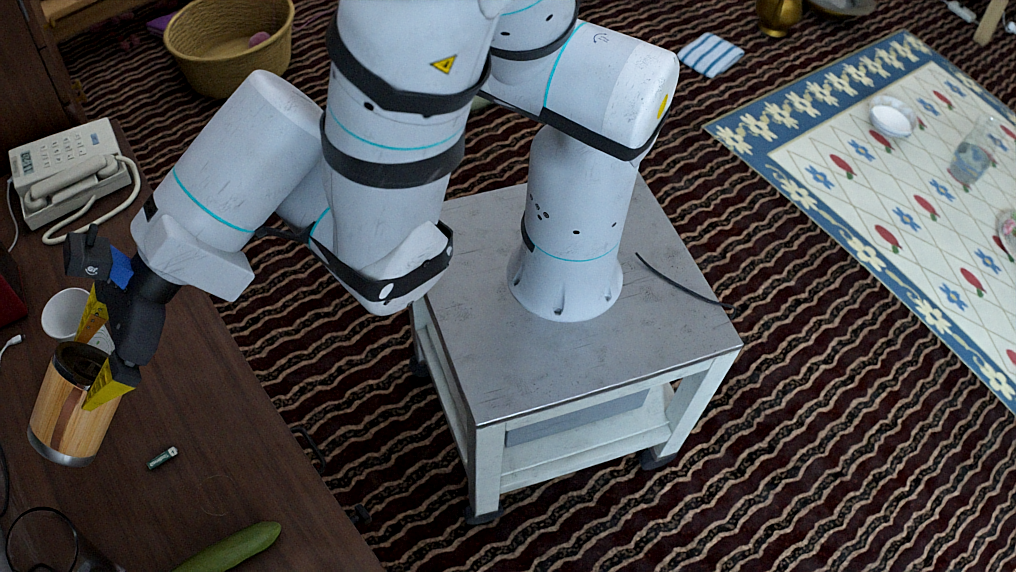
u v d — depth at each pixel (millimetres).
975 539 1330
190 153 619
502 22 614
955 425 1495
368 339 1586
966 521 1356
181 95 2033
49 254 1051
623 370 1001
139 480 851
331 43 487
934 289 1720
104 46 2186
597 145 781
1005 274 1760
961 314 1677
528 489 1404
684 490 1410
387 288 661
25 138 1182
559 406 989
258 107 598
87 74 2100
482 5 443
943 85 2233
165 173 1849
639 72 724
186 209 613
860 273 1741
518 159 1910
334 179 586
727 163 1937
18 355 942
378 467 1418
